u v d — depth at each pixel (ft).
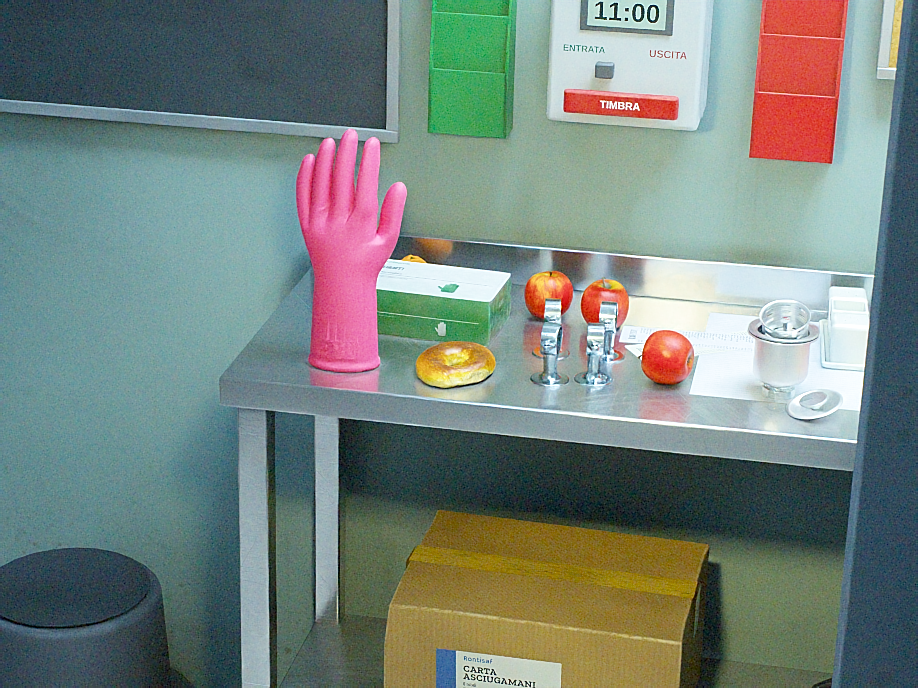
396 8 9.221
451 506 10.130
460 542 9.521
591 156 9.343
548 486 9.984
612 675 8.826
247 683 9.009
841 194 9.174
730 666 9.947
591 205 9.427
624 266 9.382
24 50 9.673
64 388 10.330
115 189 9.880
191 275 9.963
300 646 10.597
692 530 9.913
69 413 10.376
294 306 9.191
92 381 10.283
